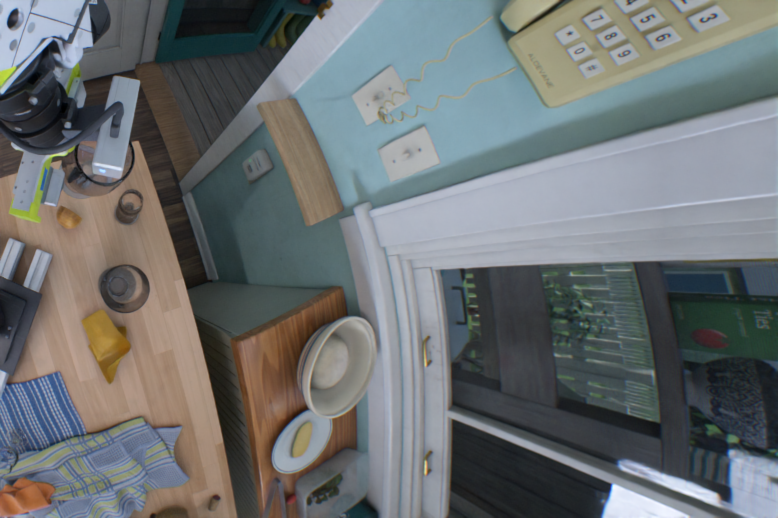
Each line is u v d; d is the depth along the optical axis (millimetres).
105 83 1668
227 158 958
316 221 467
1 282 503
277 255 784
